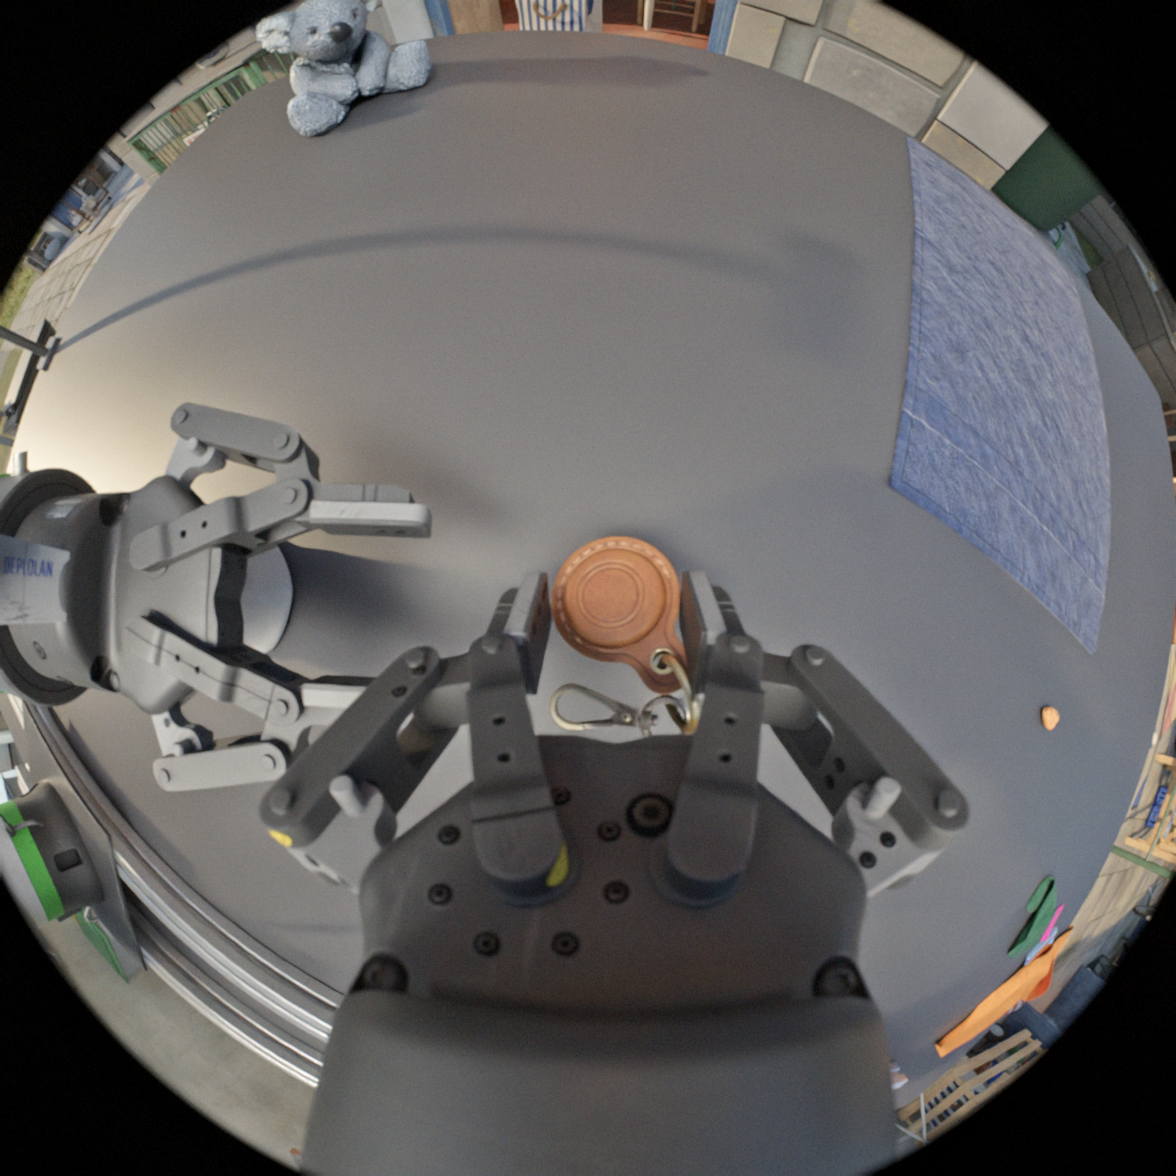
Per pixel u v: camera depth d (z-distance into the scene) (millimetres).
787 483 220
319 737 78
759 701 78
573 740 82
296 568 223
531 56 238
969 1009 198
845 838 65
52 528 66
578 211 227
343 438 224
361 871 60
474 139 232
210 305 232
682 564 219
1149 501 212
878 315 222
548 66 237
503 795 60
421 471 223
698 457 221
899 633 216
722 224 225
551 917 50
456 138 233
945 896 208
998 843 208
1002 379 216
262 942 215
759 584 218
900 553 217
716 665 96
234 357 229
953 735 213
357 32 130
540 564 220
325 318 228
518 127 232
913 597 216
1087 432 213
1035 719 211
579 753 78
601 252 226
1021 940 191
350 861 61
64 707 225
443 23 523
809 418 220
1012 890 205
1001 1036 652
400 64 195
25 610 51
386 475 223
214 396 228
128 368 233
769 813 63
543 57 238
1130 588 210
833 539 218
